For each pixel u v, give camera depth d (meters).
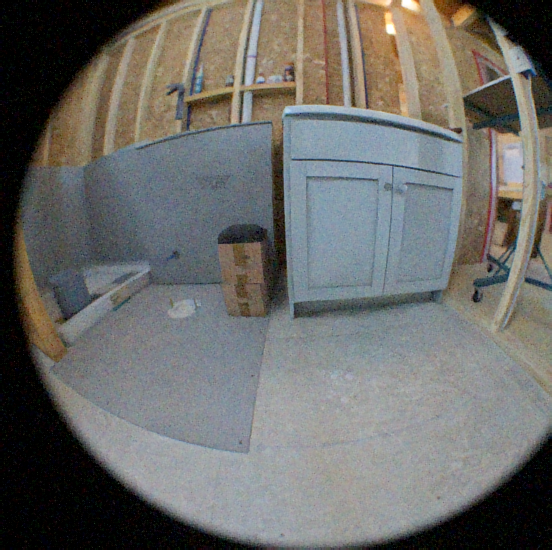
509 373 0.357
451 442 0.238
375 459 0.250
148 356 0.481
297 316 0.816
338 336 0.684
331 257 0.687
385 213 0.644
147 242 0.975
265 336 0.673
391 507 0.133
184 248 1.016
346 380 0.485
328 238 0.665
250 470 0.225
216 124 1.001
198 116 0.962
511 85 0.380
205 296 0.947
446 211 0.669
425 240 0.700
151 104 0.855
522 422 0.185
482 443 0.198
